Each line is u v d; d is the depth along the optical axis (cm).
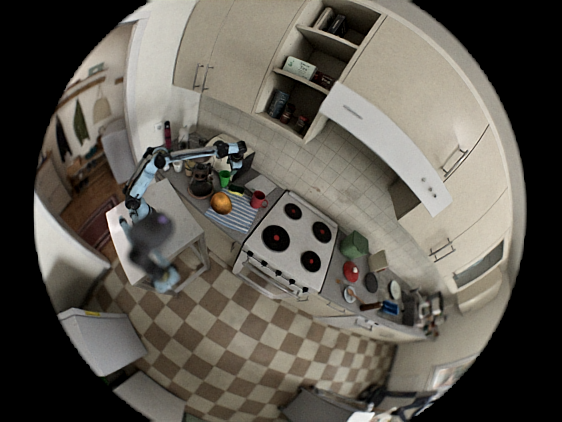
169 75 54.5
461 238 37.6
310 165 97.9
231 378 74.6
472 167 21.7
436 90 18.0
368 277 99.9
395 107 32.2
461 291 60.1
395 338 108.7
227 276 143.3
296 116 78.5
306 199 117.6
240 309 127.4
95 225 86.3
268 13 21.4
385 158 35.8
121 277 84.1
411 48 12.7
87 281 43.9
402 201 59.8
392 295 98.3
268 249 83.4
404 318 101.0
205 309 113.3
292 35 29.8
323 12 19.3
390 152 33.9
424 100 23.8
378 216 95.1
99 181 111.5
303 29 26.0
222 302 124.8
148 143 80.7
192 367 67.9
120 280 81.7
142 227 15.4
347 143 77.0
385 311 82.4
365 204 95.2
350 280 90.5
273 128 92.0
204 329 100.3
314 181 104.2
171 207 69.8
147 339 63.9
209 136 120.5
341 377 97.3
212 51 40.2
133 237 14.8
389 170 73.0
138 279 42.0
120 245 44.2
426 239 52.4
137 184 39.2
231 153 63.6
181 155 43.4
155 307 89.7
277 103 55.2
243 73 46.2
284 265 81.3
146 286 50.5
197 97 93.5
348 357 120.0
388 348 136.2
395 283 106.2
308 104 70.6
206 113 104.7
